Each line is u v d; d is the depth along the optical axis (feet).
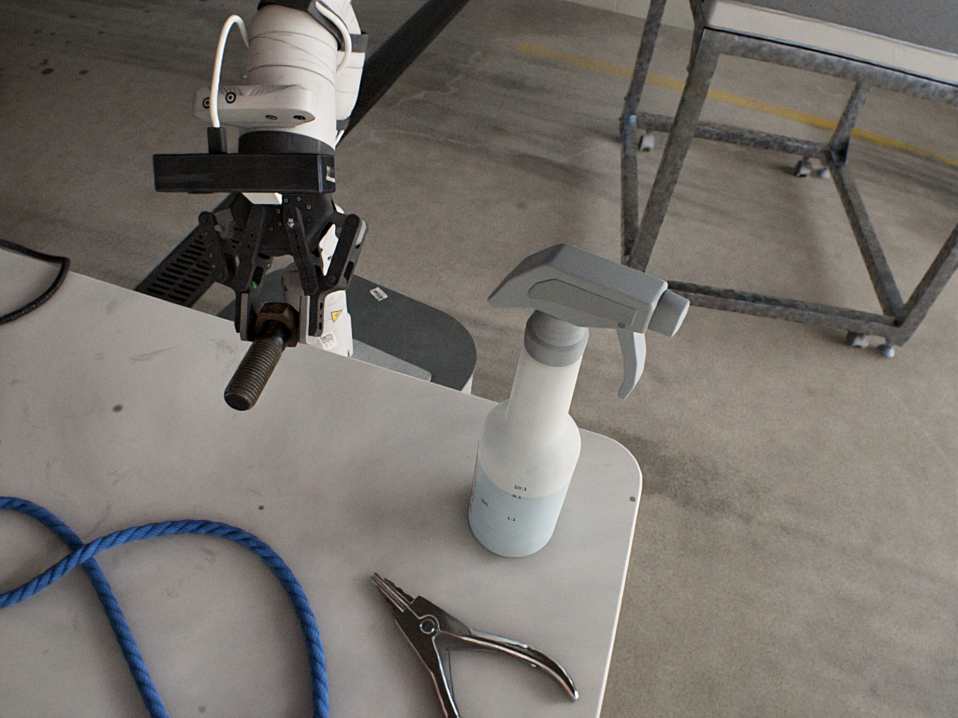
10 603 1.481
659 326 1.113
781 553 4.581
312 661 1.480
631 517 1.826
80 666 1.437
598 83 8.775
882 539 4.722
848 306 6.349
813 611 4.325
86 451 1.792
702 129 7.545
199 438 1.855
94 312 2.114
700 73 4.375
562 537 1.766
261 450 1.849
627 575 4.368
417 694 1.485
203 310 5.509
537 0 10.403
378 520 1.746
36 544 1.606
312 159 1.541
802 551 4.605
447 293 5.931
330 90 1.824
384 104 7.903
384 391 2.022
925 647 4.207
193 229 6.149
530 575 1.690
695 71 4.370
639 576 4.372
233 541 1.672
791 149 7.572
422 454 1.890
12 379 1.915
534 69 8.854
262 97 1.601
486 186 7.042
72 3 9.164
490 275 6.143
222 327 2.125
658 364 5.618
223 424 1.892
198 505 1.726
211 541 1.667
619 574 1.716
